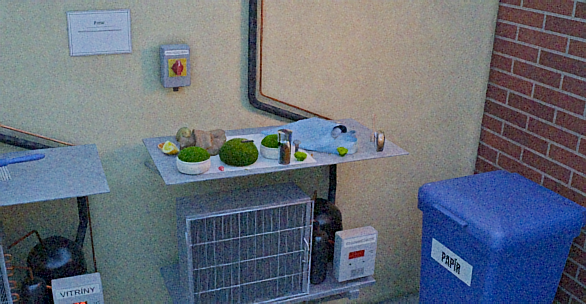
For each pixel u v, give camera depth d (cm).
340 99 251.5
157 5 207.1
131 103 215.9
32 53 195.5
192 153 185.5
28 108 201.4
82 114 210.0
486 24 268.8
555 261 217.0
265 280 216.1
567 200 224.7
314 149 209.5
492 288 206.0
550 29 240.8
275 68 234.3
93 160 194.1
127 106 215.7
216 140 203.0
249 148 193.5
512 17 260.4
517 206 212.1
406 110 267.5
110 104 212.9
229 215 204.5
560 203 216.4
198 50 219.1
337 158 204.5
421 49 259.1
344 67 246.7
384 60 253.4
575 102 233.5
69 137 210.9
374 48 249.3
